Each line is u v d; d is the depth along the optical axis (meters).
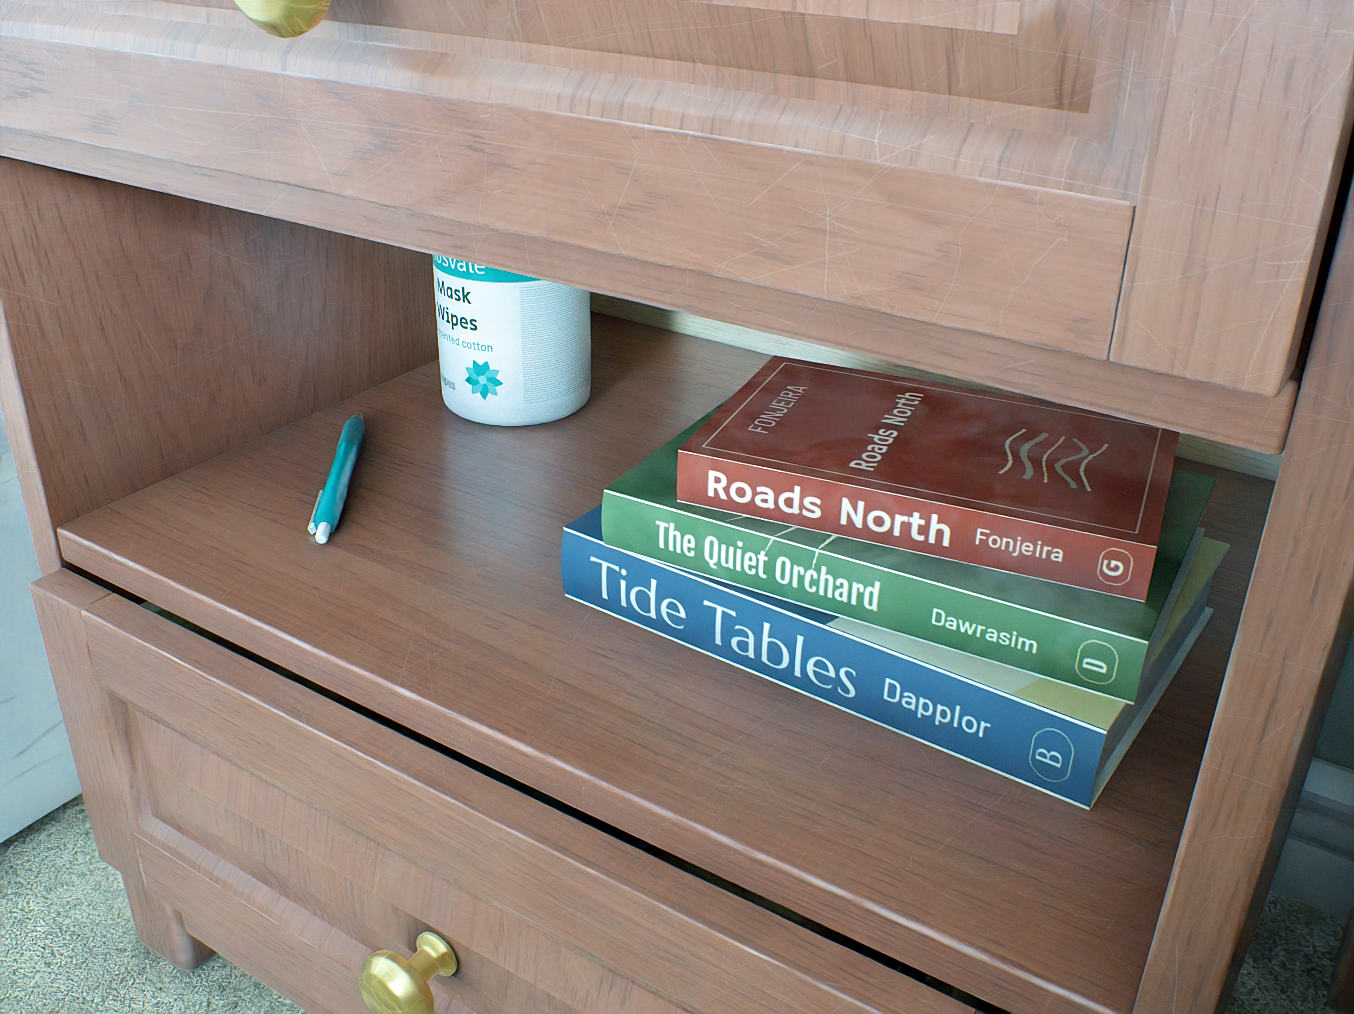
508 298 0.668
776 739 0.469
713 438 0.502
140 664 0.560
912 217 0.281
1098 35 0.252
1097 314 0.266
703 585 0.503
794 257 0.301
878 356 0.322
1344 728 0.739
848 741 0.468
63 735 0.806
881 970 0.399
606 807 0.449
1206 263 0.250
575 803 0.458
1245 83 0.234
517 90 0.329
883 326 0.318
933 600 0.454
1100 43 0.253
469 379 0.695
